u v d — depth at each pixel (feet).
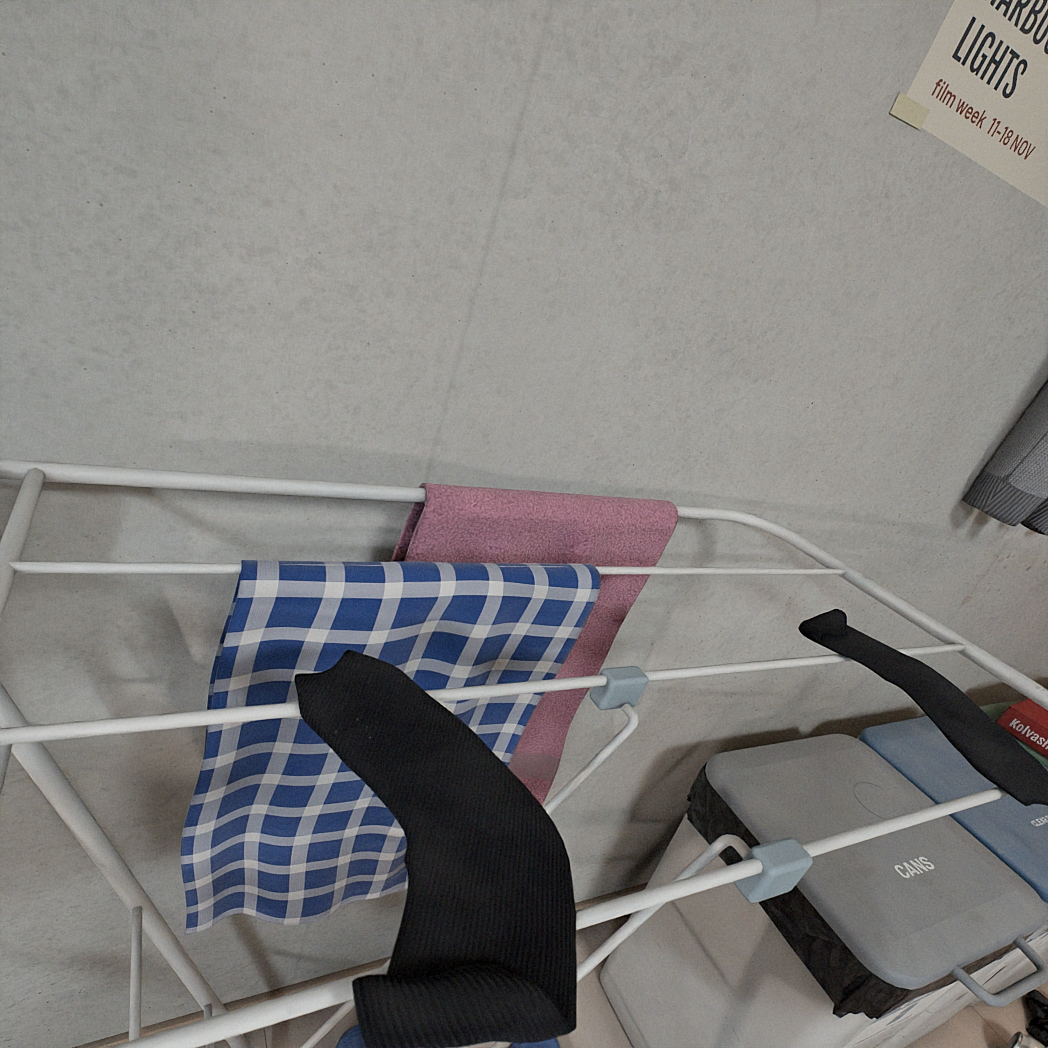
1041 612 4.098
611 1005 3.389
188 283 1.340
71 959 2.280
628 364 1.873
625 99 1.485
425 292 1.538
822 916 2.293
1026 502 2.762
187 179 1.249
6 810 1.847
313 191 1.341
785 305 1.984
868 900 2.328
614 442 2.005
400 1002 0.539
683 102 1.540
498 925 0.645
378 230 1.428
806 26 1.559
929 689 1.341
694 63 1.503
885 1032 2.715
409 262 1.489
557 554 1.886
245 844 1.525
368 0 1.213
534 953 0.629
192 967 2.166
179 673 1.831
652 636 2.613
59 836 1.971
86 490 1.476
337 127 1.299
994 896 2.501
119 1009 2.538
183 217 1.278
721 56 1.518
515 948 0.630
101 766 1.895
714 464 2.230
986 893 2.505
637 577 2.055
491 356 1.692
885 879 2.439
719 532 2.433
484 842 0.736
